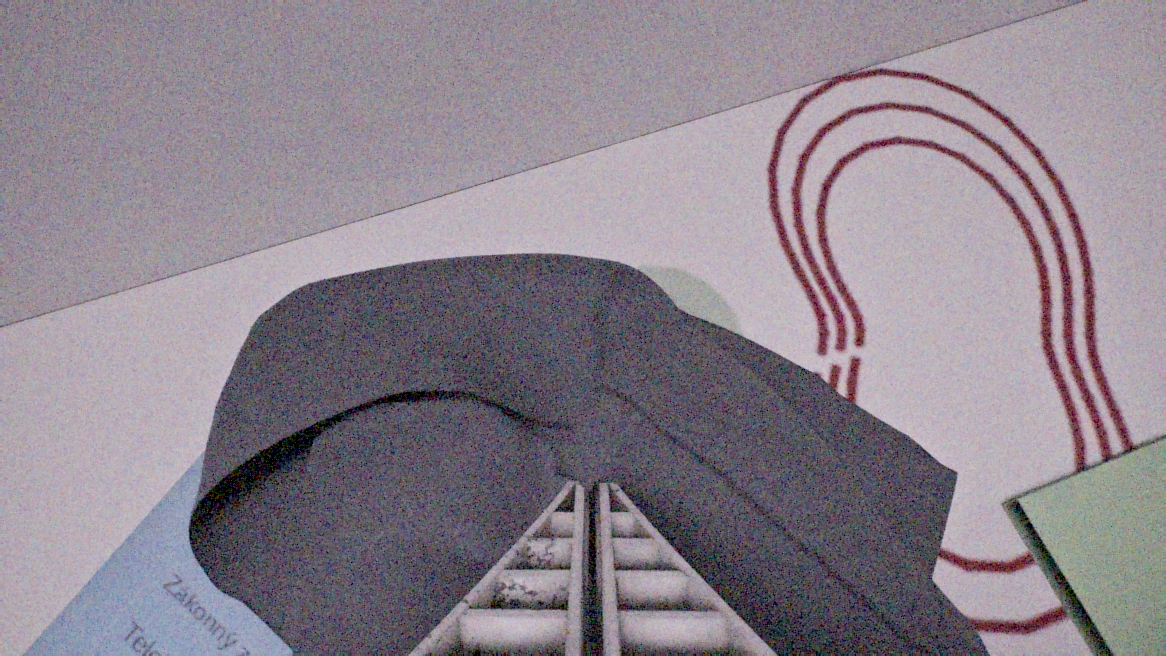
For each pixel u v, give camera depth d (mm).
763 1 277
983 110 328
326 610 179
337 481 188
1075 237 303
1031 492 260
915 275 300
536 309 238
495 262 246
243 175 273
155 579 212
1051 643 247
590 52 272
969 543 260
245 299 311
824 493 198
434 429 185
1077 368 282
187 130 245
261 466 213
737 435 193
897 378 284
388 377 198
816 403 279
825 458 209
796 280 302
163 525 215
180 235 293
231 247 311
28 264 281
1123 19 343
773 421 205
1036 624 250
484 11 239
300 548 188
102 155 243
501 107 284
